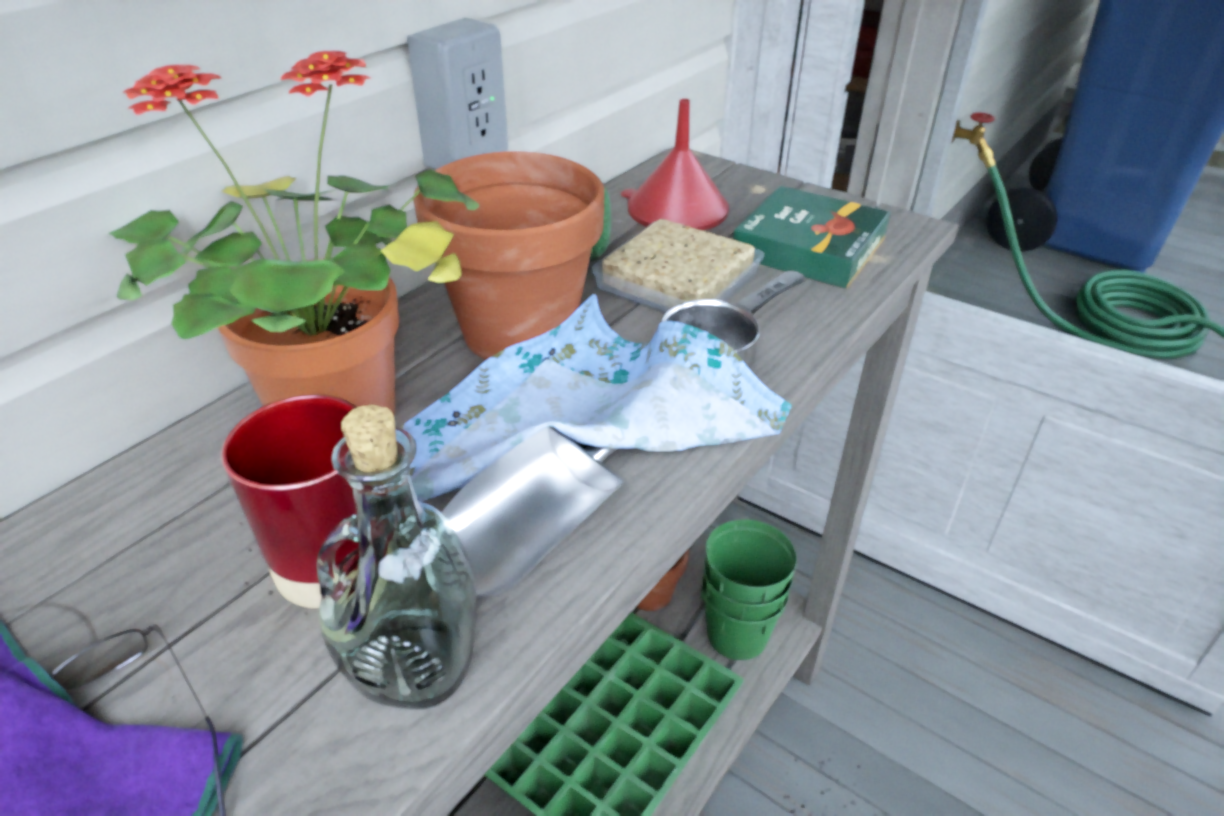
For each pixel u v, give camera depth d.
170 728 0.457
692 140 1.190
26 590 0.548
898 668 1.486
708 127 1.213
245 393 0.709
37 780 0.427
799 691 1.451
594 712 1.194
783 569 1.260
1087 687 1.457
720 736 1.214
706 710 1.213
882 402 1.071
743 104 1.235
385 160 0.758
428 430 0.669
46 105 0.528
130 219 0.597
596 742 1.205
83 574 0.561
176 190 0.616
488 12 0.787
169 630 0.524
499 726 0.492
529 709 0.563
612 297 0.827
